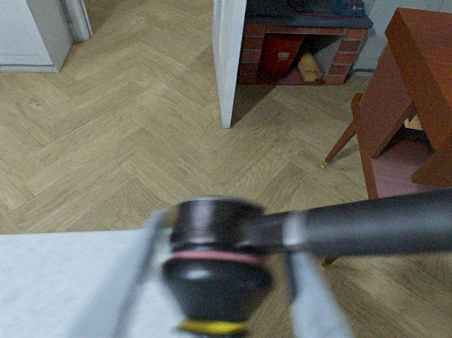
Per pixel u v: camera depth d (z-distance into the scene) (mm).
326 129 1589
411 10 816
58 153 1352
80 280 307
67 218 1147
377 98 890
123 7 2358
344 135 1200
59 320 282
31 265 313
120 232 345
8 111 1505
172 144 1438
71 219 1146
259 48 1607
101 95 1637
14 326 276
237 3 1035
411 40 715
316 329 88
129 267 99
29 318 281
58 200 1195
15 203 1172
